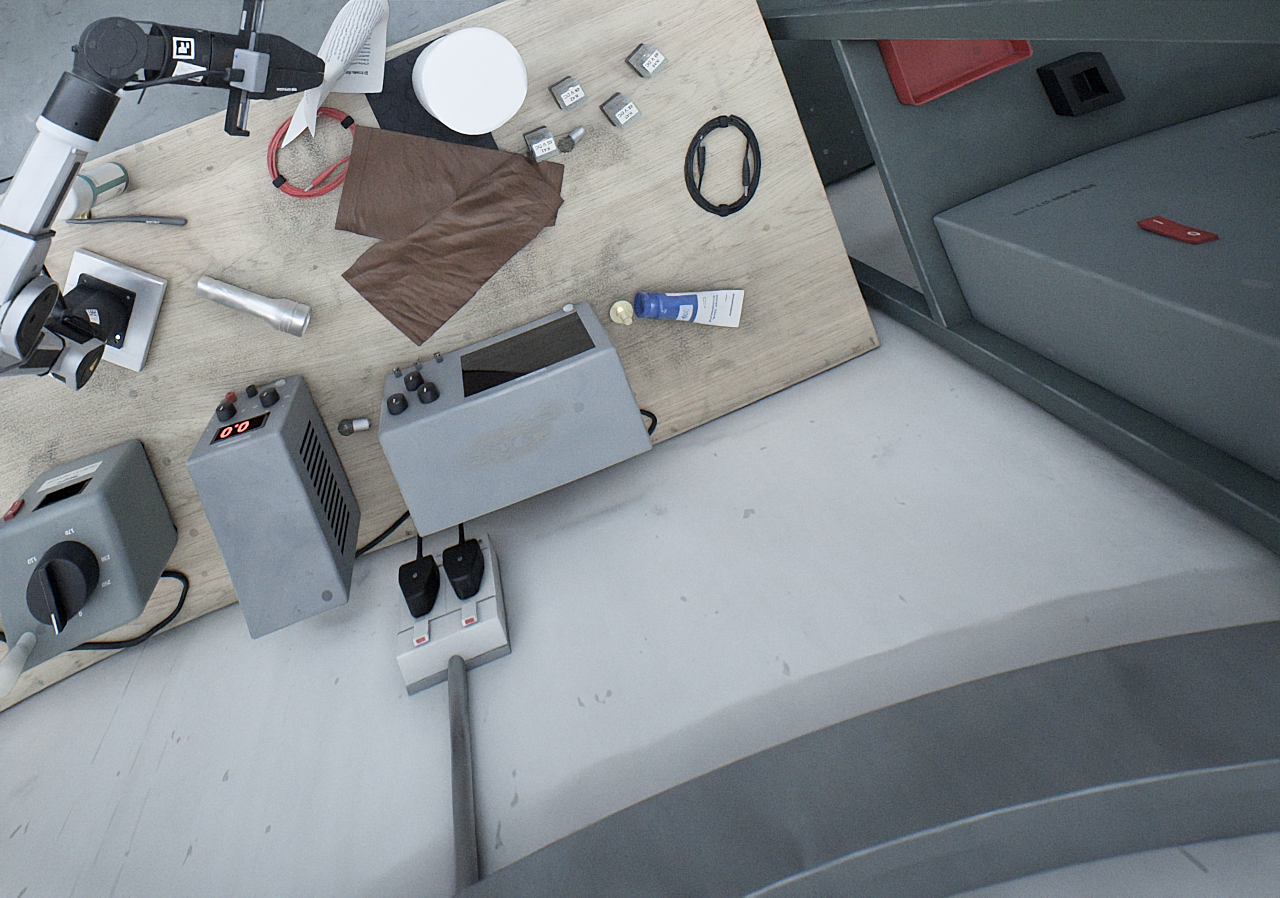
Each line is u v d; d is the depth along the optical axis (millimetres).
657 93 908
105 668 860
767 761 498
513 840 535
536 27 916
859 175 1431
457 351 874
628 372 884
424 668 664
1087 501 617
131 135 1763
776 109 903
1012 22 550
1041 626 547
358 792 606
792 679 559
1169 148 766
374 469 881
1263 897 438
